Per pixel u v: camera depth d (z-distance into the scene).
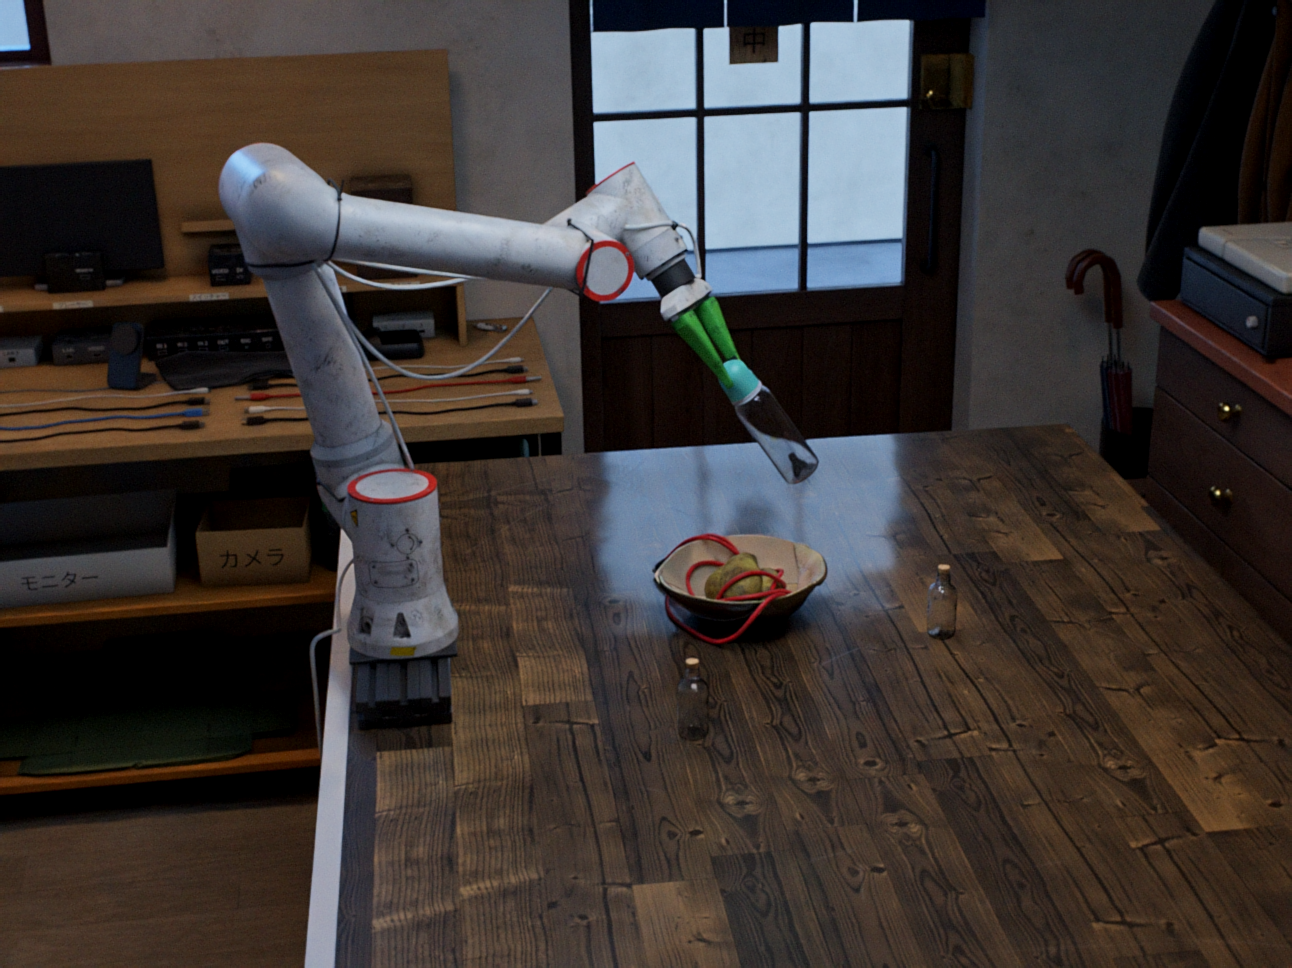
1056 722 2.280
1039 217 3.958
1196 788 2.129
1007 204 3.937
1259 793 2.116
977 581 2.671
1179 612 2.562
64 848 3.397
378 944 1.881
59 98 3.530
